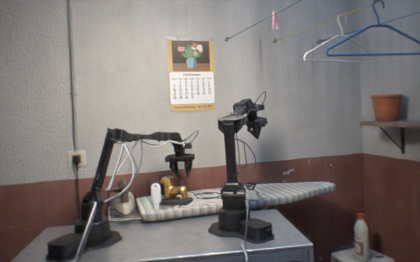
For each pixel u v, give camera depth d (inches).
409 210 82.61
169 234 58.69
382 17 87.91
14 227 71.29
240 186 59.03
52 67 73.23
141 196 78.82
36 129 72.41
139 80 78.56
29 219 72.10
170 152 80.74
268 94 88.04
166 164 80.48
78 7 74.67
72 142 74.48
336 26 93.88
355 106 95.85
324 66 92.85
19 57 71.39
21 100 71.55
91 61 75.51
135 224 64.59
